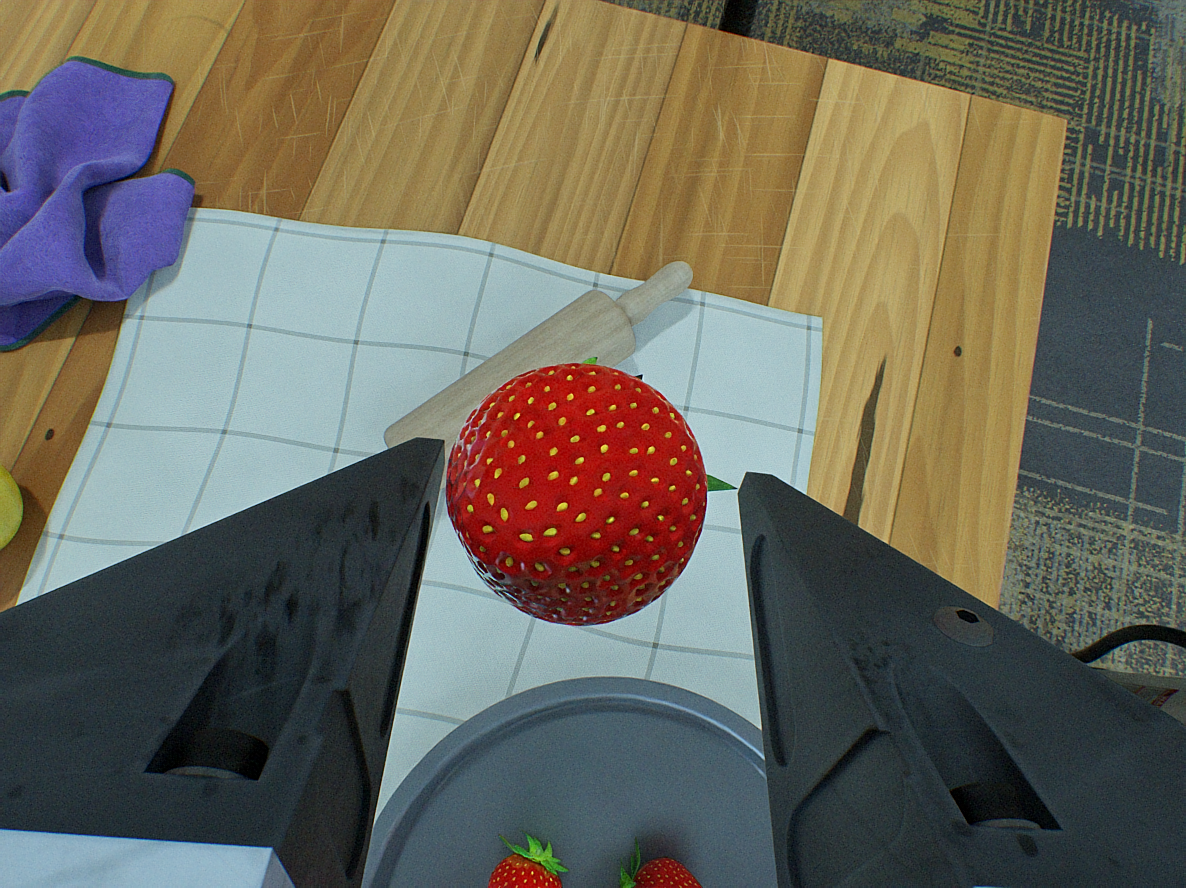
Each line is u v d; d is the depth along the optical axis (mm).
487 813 346
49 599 62
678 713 357
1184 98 1335
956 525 387
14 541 377
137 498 383
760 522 98
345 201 429
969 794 56
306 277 416
